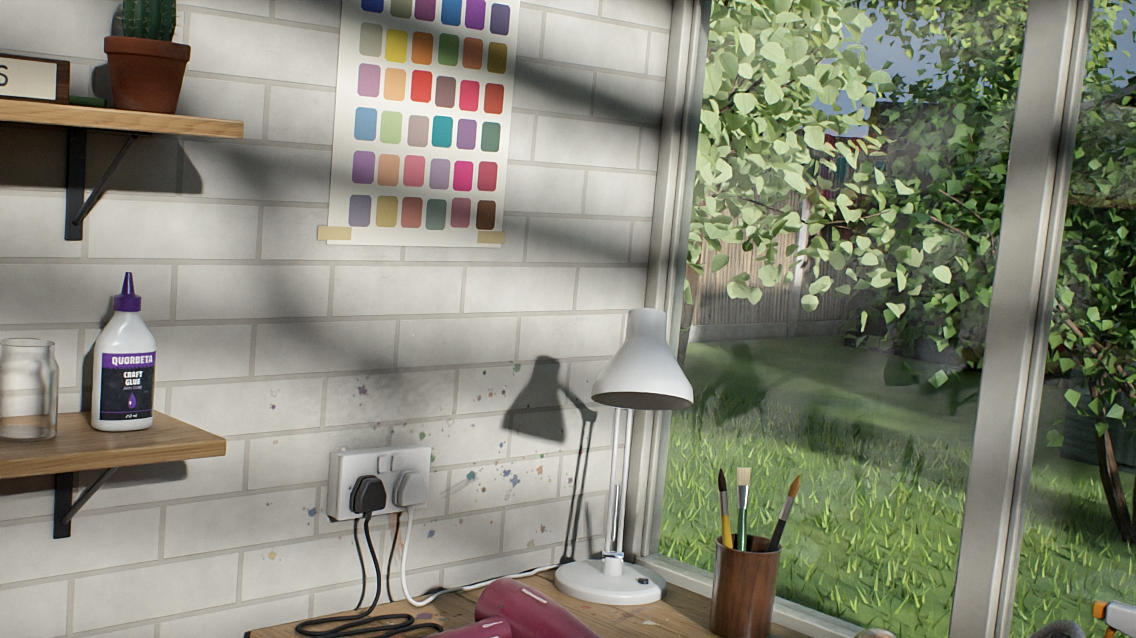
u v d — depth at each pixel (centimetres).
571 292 211.4
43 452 138.1
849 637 196.9
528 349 206.9
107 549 163.8
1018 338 176.3
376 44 179.2
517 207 201.0
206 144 164.7
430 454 192.3
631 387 174.5
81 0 151.5
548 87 201.6
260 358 174.5
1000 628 181.3
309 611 186.0
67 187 153.2
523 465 209.9
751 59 402.6
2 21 145.9
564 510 217.8
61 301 155.2
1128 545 568.9
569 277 210.6
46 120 131.8
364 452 185.9
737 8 432.4
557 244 207.7
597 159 210.9
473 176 194.1
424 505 193.0
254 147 169.2
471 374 199.7
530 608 172.6
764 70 416.1
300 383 179.3
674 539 515.8
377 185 182.8
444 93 188.2
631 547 226.9
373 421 188.6
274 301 174.6
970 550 182.1
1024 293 175.5
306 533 183.7
